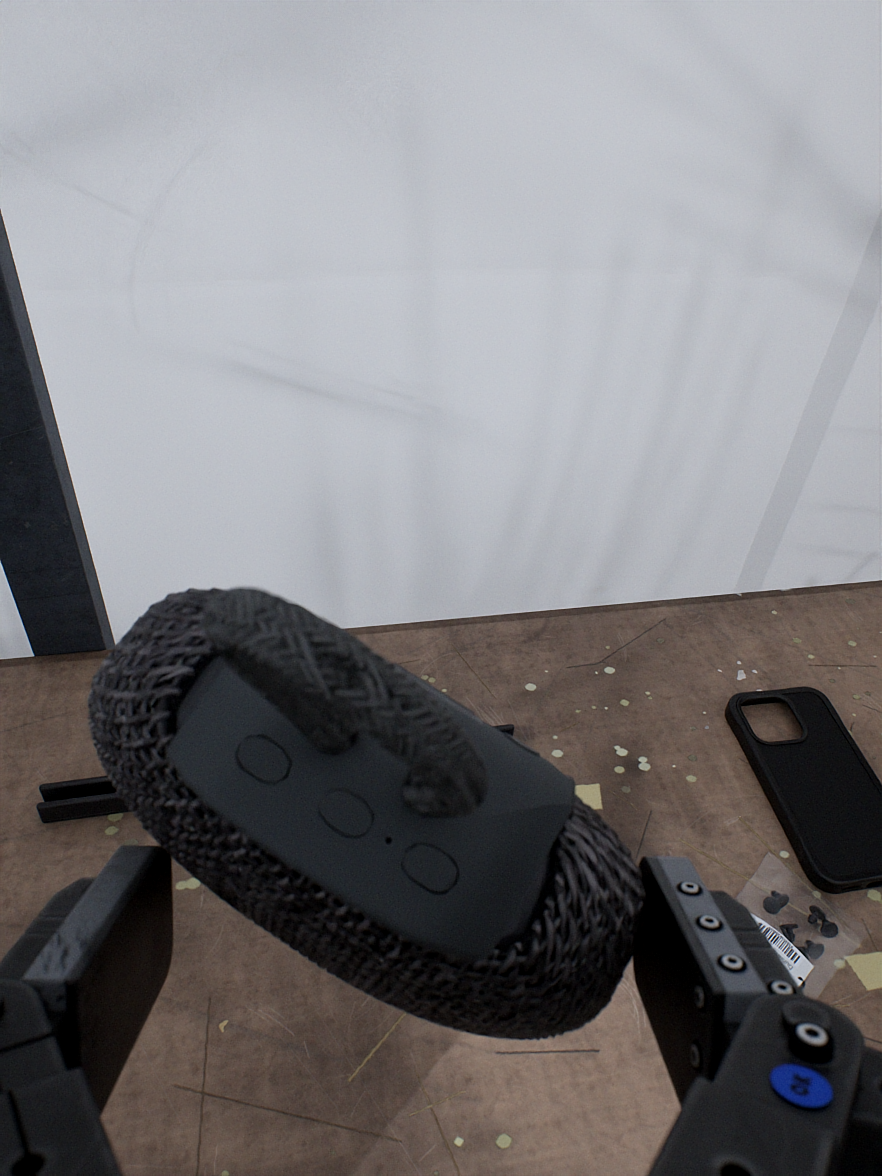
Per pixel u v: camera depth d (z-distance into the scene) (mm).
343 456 1039
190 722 115
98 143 776
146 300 871
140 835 542
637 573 1264
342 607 1201
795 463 1186
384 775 110
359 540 1130
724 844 565
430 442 1048
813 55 836
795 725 642
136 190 806
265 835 107
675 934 121
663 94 834
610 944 118
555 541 1194
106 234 824
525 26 774
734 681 669
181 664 118
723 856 559
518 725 625
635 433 1101
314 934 118
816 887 547
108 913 118
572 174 868
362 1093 446
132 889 124
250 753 109
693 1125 77
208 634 78
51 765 574
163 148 790
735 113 858
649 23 791
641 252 938
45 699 613
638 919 125
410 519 1120
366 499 1087
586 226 909
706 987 108
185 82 757
